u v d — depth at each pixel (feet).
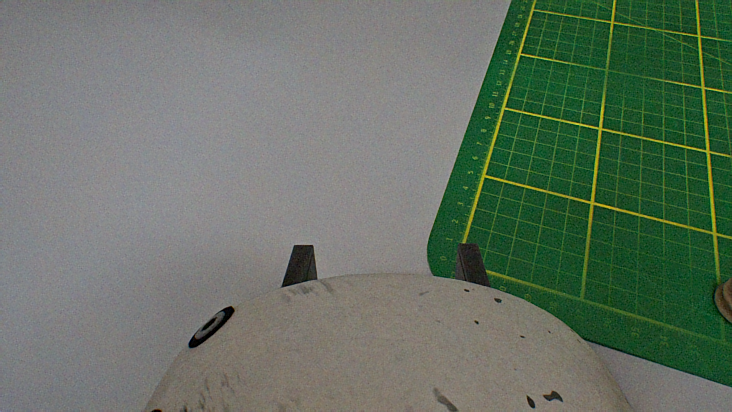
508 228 0.643
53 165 0.751
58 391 0.537
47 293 0.613
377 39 0.935
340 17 0.987
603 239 0.628
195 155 0.756
